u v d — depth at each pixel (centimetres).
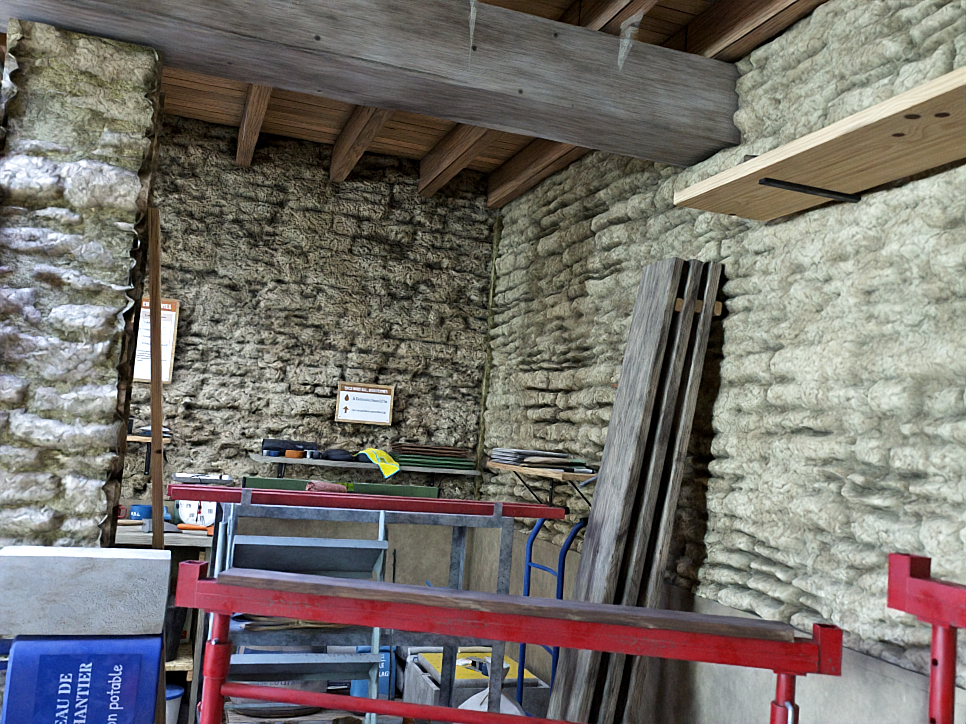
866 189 224.3
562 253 413.3
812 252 239.4
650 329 273.6
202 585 174.3
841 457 224.3
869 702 203.9
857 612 211.6
